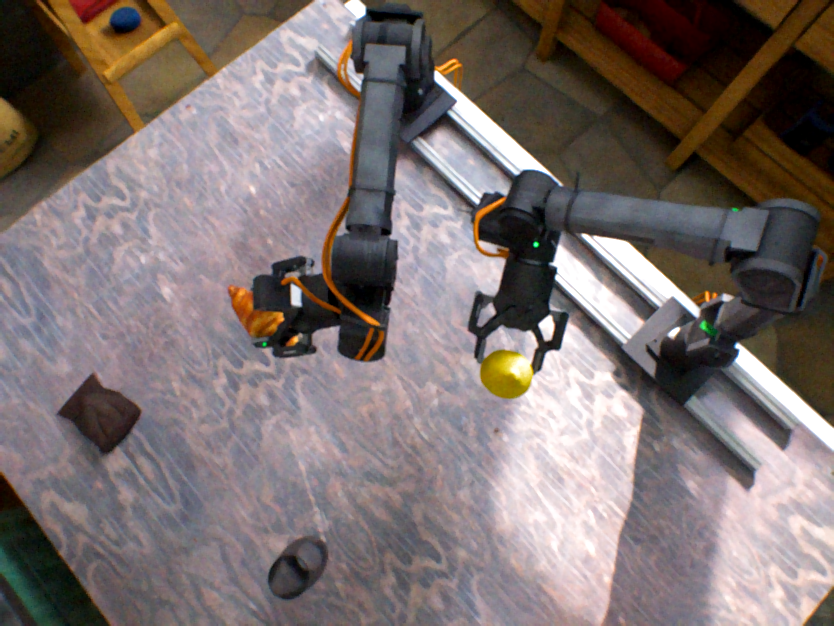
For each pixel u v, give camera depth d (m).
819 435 0.918
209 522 0.883
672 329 0.930
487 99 1.961
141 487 0.897
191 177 1.041
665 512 0.884
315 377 0.943
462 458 0.907
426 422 0.922
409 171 1.043
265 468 0.904
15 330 0.966
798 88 1.720
